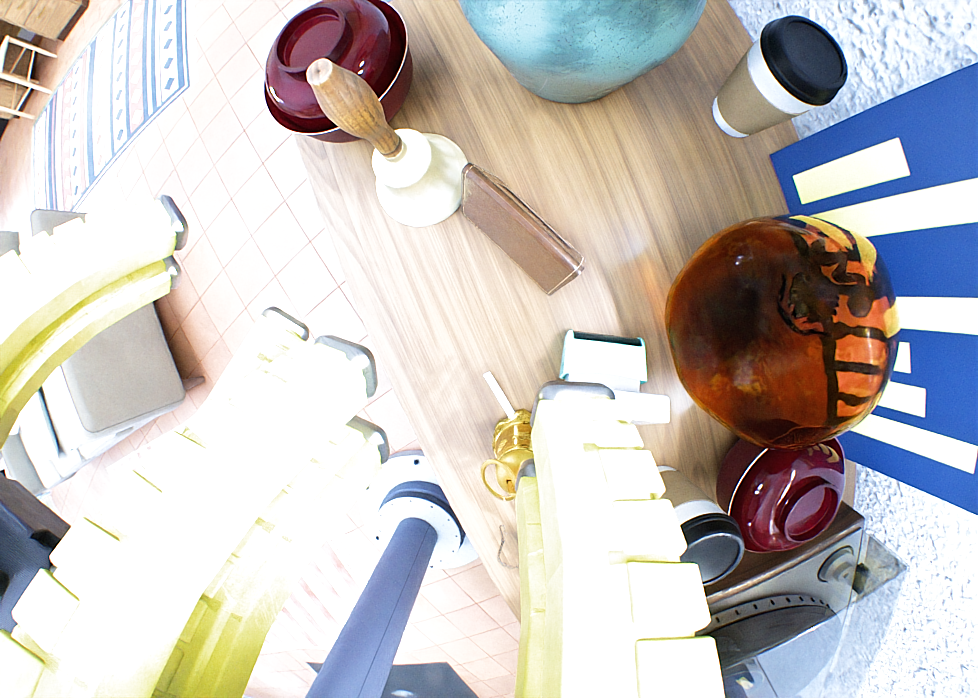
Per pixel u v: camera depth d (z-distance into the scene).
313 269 1.085
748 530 0.216
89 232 0.065
